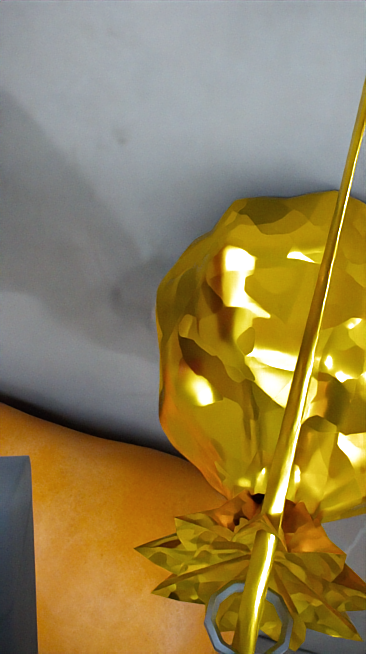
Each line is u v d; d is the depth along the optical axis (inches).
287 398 9.71
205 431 10.06
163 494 12.82
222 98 10.19
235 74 9.98
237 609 10.12
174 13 9.69
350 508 10.25
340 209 9.10
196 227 11.35
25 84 10.59
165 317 10.58
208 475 10.31
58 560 12.47
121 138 10.77
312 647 16.55
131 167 11.00
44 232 11.89
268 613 10.04
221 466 10.07
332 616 9.83
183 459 13.66
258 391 9.74
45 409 14.05
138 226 11.52
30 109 10.78
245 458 9.88
